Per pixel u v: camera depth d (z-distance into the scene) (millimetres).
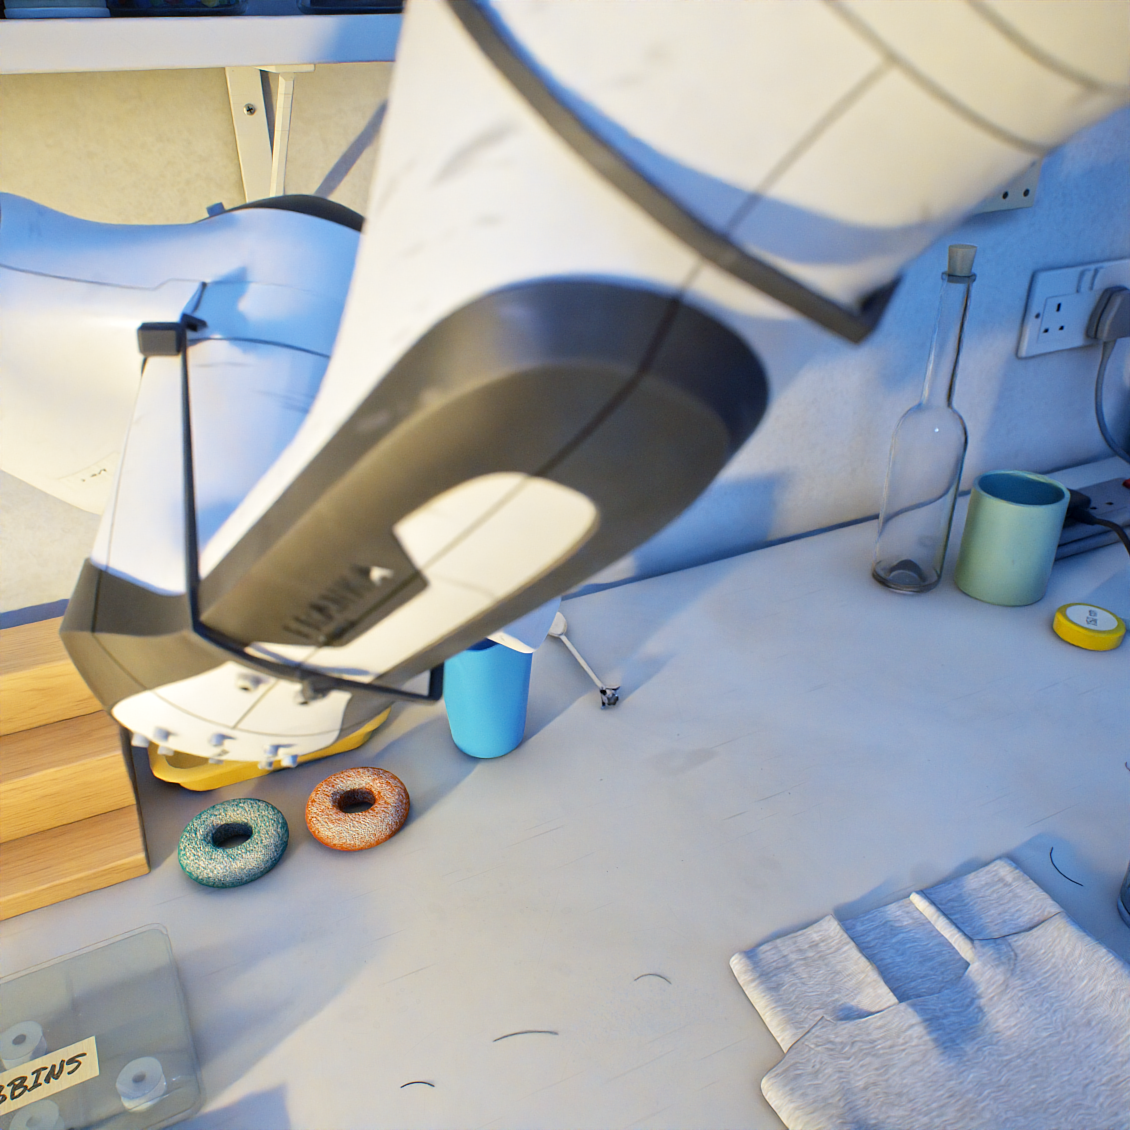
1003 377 1023
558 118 130
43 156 578
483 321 145
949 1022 496
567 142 130
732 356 151
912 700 739
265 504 207
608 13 123
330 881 591
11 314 296
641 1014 511
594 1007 514
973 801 645
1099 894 576
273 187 581
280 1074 484
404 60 156
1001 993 510
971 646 801
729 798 650
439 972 534
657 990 523
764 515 959
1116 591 874
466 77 138
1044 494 859
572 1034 501
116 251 303
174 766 661
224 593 219
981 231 923
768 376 159
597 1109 467
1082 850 606
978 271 943
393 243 156
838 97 124
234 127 612
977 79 121
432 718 727
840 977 522
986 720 718
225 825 614
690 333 146
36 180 582
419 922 564
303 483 187
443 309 149
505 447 157
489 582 200
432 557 189
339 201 662
